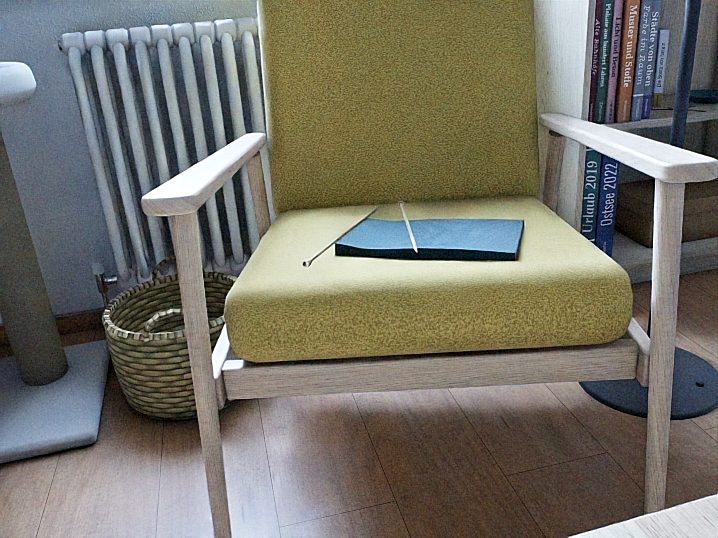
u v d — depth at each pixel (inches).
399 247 34.81
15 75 44.27
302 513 41.11
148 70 54.79
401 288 31.41
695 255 66.15
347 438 47.69
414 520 39.89
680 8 67.53
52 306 65.53
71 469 46.66
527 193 48.15
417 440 46.90
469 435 46.99
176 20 58.30
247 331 31.81
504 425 47.74
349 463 45.15
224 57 55.88
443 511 40.40
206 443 33.40
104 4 56.52
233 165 36.60
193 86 55.99
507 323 31.31
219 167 34.53
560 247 34.56
